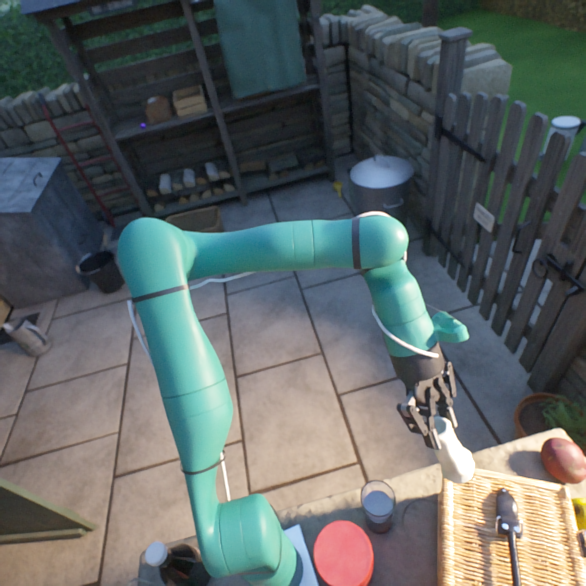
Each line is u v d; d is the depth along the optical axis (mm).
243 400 1959
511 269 1634
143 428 1943
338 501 826
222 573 503
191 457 497
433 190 2142
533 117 1294
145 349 527
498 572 596
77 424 2032
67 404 2139
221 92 3065
